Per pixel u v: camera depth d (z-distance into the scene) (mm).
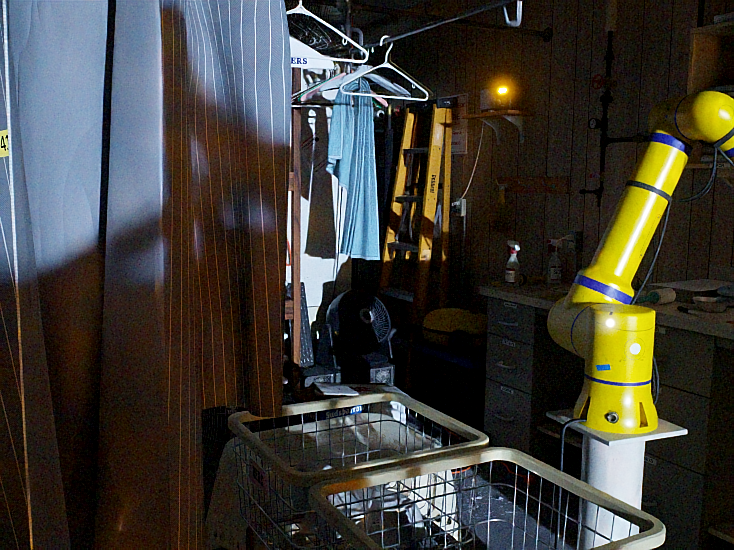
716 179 2923
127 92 480
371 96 3166
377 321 3733
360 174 3194
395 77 5067
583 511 1814
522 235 3976
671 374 2385
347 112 3126
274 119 669
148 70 463
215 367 745
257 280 693
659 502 2450
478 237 4322
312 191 3794
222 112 703
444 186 4433
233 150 700
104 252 576
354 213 3208
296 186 3425
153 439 486
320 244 3851
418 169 4760
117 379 501
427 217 4384
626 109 3307
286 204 685
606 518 1765
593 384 1756
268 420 3092
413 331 4379
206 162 710
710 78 2662
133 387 491
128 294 487
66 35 528
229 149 706
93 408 572
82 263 553
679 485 2376
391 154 4793
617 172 3371
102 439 516
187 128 604
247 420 1947
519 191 3954
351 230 3219
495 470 3295
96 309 569
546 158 3782
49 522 369
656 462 2453
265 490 1694
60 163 530
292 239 3465
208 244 723
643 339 1706
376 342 3671
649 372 1735
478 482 3159
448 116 4420
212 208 719
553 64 3704
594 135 3484
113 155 500
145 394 485
